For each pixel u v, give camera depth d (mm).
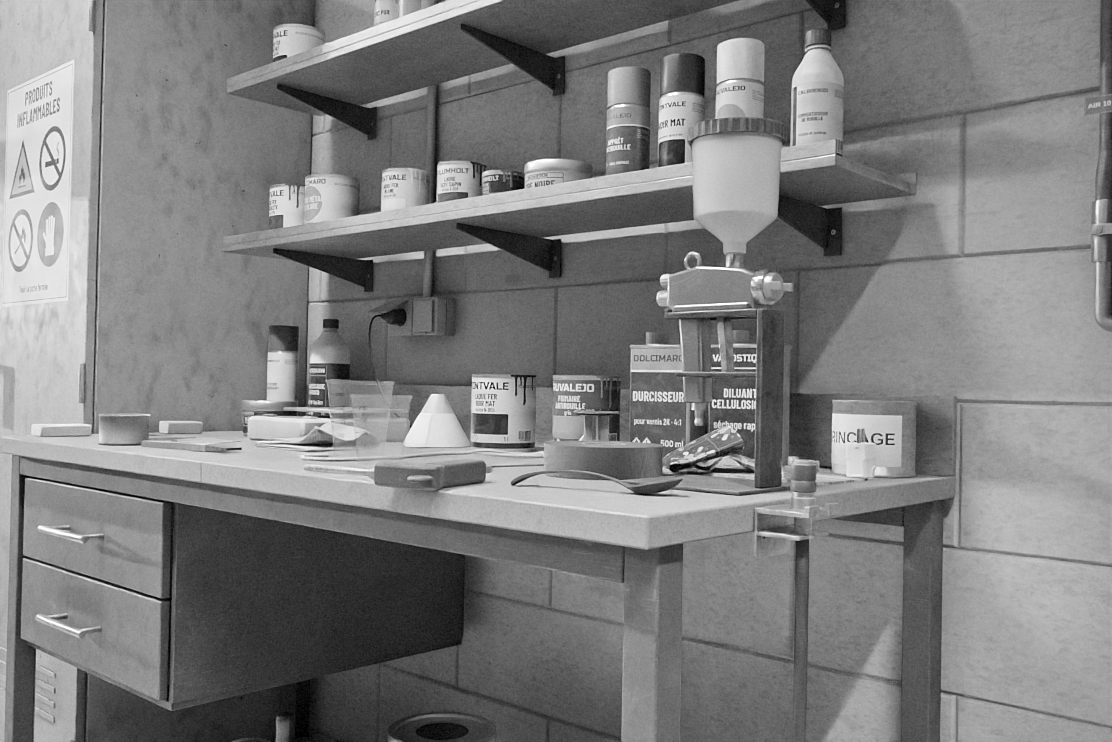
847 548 1521
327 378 2215
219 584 1600
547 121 1949
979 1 1410
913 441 1369
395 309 2123
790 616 1583
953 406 1404
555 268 1917
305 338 2453
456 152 2119
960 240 1422
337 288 2384
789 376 1514
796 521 1013
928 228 1451
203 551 1580
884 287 1492
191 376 2239
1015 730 1356
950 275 1428
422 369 2175
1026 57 1367
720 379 1516
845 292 1533
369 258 2306
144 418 1727
